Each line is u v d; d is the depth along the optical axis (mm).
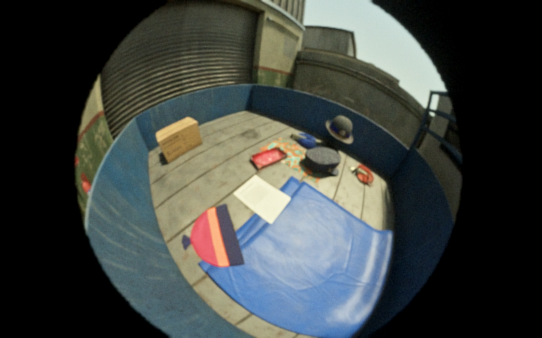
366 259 251
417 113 647
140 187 279
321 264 279
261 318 126
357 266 241
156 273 89
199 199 430
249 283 228
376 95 1335
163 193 406
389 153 593
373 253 257
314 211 444
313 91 2341
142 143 487
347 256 285
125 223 92
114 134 367
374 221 389
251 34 1044
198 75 1053
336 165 551
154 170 497
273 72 1849
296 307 160
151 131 572
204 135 829
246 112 1308
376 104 1449
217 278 221
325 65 1718
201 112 916
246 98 1257
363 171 615
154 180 445
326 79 1939
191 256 254
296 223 402
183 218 351
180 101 676
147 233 175
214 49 911
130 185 197
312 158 576
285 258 302
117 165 132
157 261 130
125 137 218
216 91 905
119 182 127
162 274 106
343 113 758
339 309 111
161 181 453
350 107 1954
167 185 445
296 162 671
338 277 227
